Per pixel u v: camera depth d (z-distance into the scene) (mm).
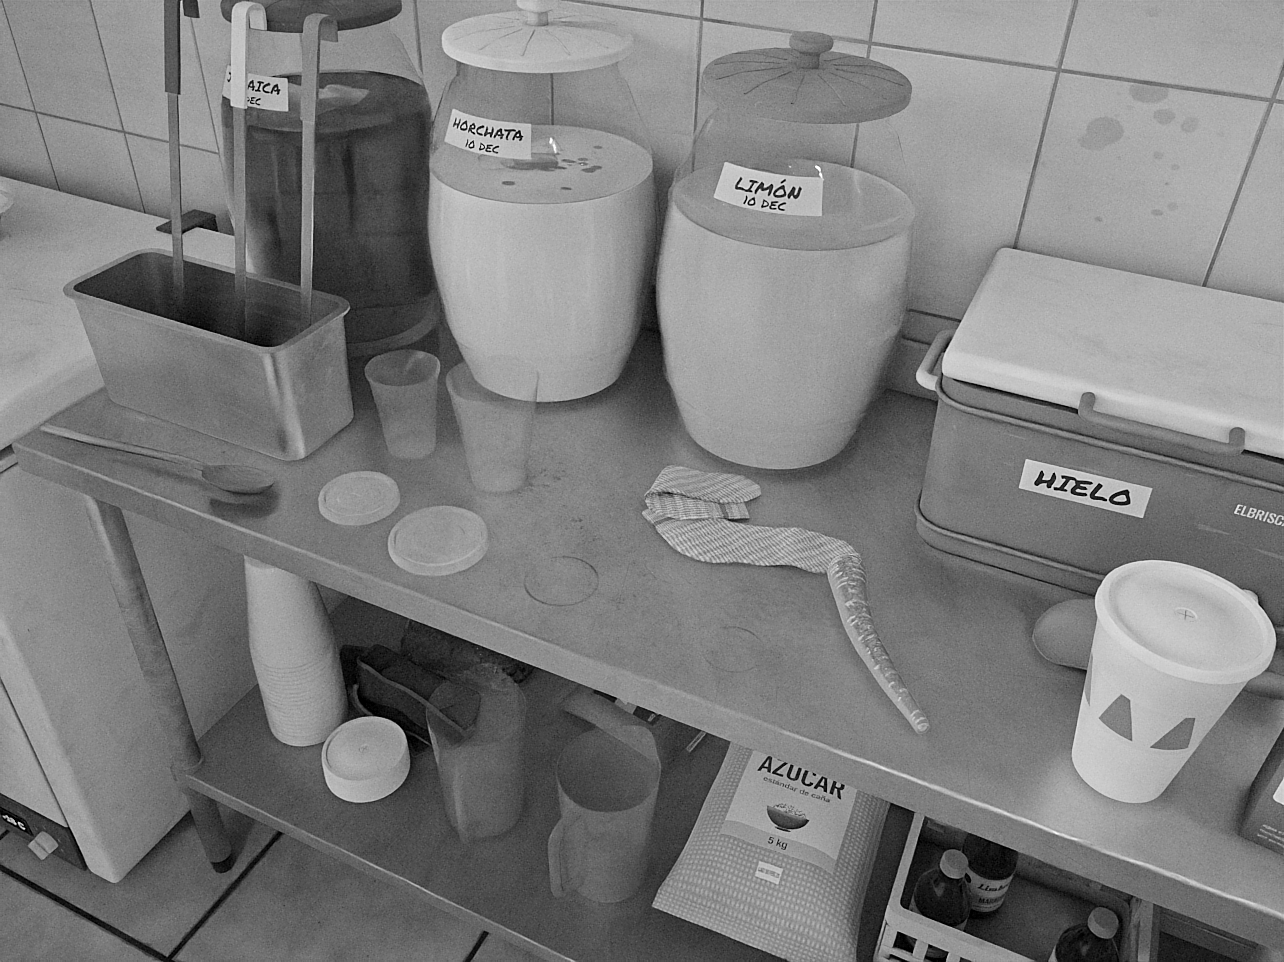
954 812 881
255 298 1262
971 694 958
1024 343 1003
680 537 1113
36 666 1404
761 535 1117
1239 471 927
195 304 1313
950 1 1125
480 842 1498
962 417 1016
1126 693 799
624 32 1159
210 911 1681
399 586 1053
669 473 1183
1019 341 1005
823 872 1377
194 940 1642
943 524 1093
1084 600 1008
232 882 1722
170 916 1673
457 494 1173
